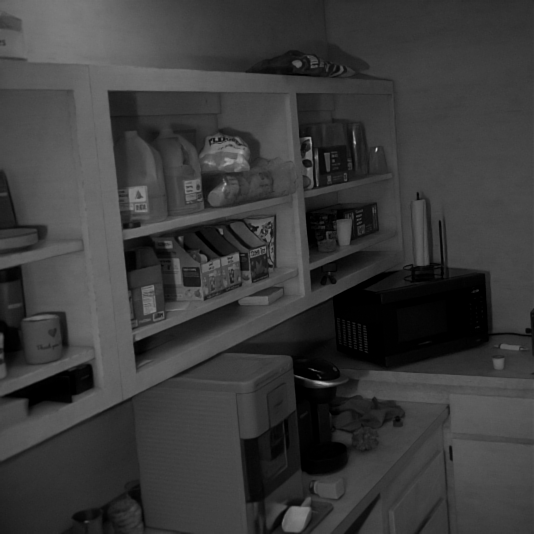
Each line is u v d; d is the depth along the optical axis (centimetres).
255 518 224.8
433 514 311.4
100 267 203.4
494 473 320.5
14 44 185.9
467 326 351.6
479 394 320.9
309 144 316.0
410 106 381.3
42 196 206.3
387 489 275.5
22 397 199.2
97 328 202.5
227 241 278.3
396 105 384.0
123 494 255.9
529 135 361.5
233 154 265.3
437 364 335.5
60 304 208.5
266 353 337.0
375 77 386.3
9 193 210.6
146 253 232.1
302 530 229.1
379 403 324.7
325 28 392.6
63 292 207.6
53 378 195.1
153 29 275.2
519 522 319.0
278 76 285.7
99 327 202.7
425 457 309.6
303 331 366.2
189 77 238.6
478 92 368.0
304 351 366.7
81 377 201.4
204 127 299.4
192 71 240.0
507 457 317.6
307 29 375.8
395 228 389.5
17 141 207.3
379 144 387.4
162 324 228.5
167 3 282.4
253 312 278.4
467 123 371.8
